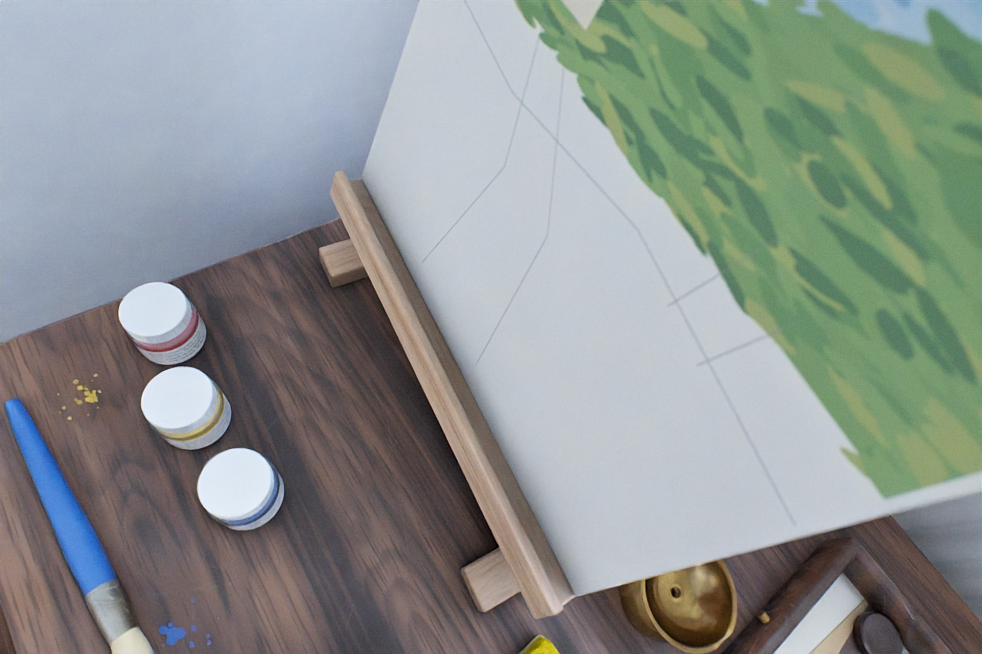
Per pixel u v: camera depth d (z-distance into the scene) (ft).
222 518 0.996
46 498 1.015
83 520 1.017
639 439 0.752
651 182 0.651
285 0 1.352
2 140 1.226
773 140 0.530
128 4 1.156
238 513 0.975
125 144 1.408
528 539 0.938
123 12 1.163
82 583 0.963
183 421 1.026
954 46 0.413
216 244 1.915
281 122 1.652
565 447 0.883
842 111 0.479
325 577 1.087
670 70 0.600
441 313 1.105
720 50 0.552
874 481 0.522
